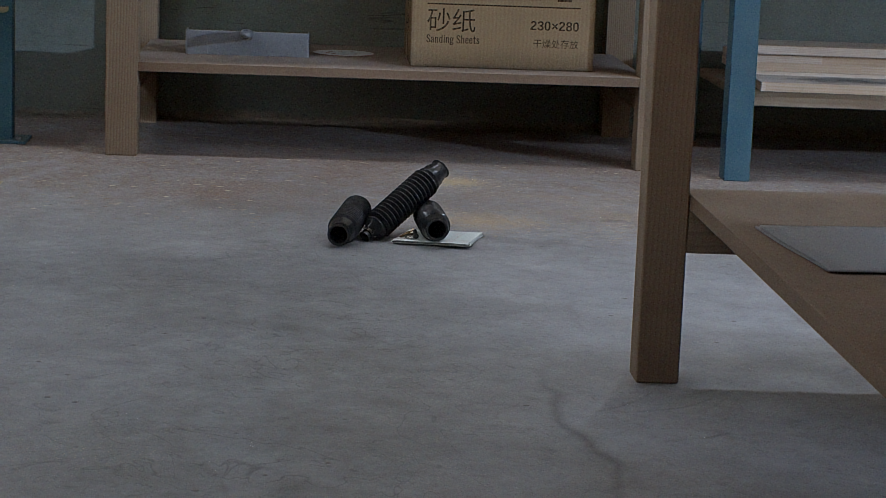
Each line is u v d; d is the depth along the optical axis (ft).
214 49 13.792
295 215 11.316
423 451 6.926
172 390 7.577
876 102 13.282
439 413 7.406
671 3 7.696
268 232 10.781
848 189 13.021
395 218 10.659
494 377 7.951
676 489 6.614
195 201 11.637
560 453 6.965
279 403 7.456
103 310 8.831
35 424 7.065
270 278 9.626
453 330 8.714
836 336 5.630
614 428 7.300
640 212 7.942
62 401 7.369
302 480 6.554
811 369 8.278
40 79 14.988
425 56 13.532
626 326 8.917
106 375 7.753
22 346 8.147
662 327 7.917
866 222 7.366
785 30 15.219
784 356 8.481
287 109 15.124
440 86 15.155
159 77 15.032
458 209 11.714
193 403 7.411
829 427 7.424
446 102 15.178
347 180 12.596
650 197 7.823
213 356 8.107
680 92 7.758
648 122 7.813
